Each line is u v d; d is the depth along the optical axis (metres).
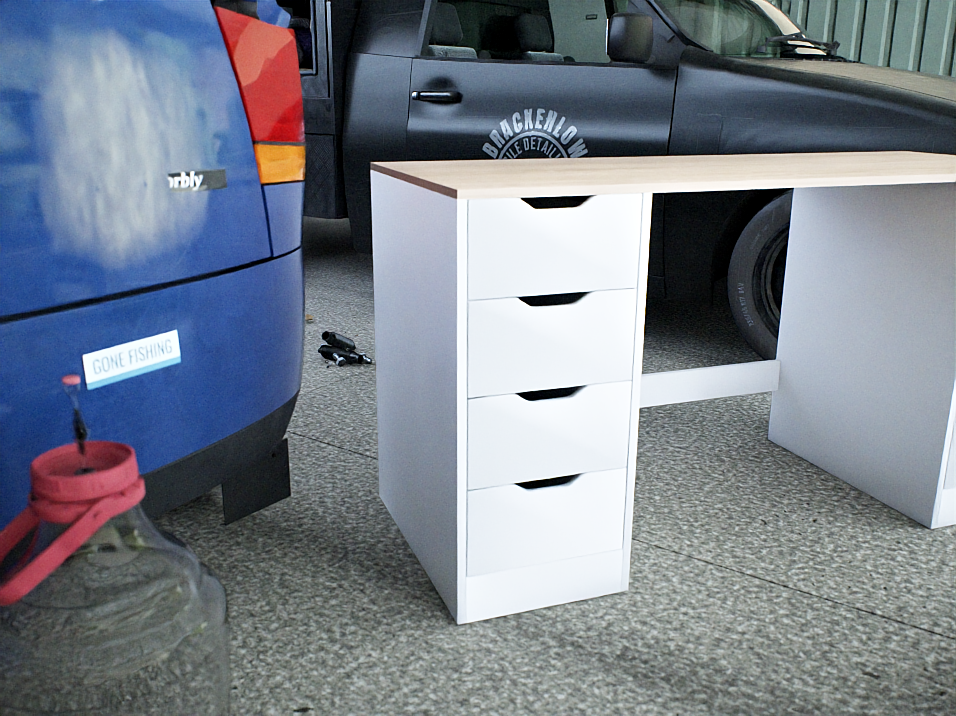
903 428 1.978
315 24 3.758
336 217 3.926
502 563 1.574
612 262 1.489
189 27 1.271
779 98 2.731
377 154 3.711
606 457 1.590
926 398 1.911
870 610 1.634
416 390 1.687
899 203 1.930
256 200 1.414
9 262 1.064
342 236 5.715
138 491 0.977
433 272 1.517
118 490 0.952
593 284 1.488
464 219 1.380
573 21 4.823
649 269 3.124
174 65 1.244
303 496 2.074
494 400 1.482
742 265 2.900
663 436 2.449
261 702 1.378
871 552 1.840
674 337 3.431
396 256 1.733
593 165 1.818
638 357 1.557
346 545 1.853
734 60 2.860
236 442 1.457
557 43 4.951
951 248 1.816
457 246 1.388
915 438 1.949
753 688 1.418
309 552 1.824
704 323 3.641
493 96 3.336
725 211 2.885
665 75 2.934
